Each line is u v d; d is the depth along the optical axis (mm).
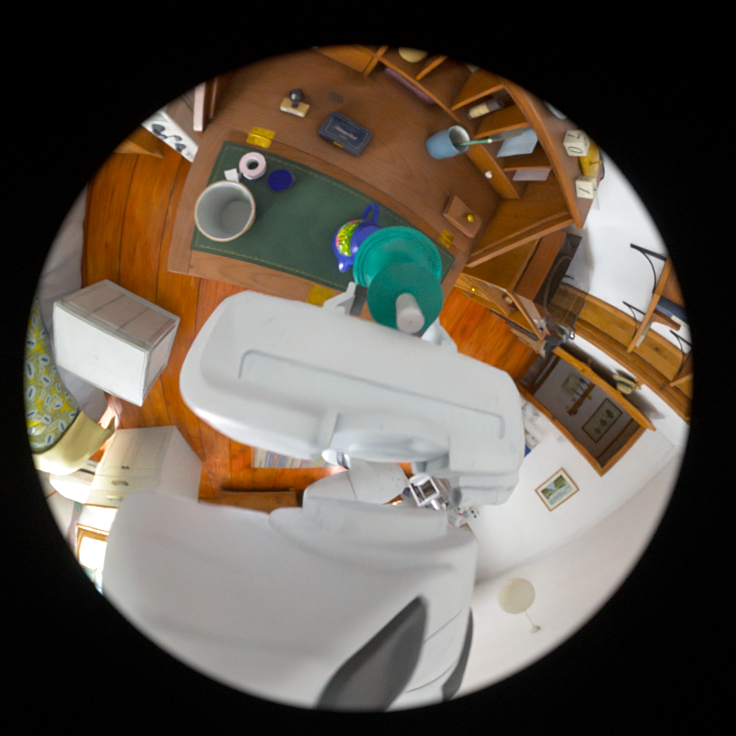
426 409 93
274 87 135
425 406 94
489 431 98
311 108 189
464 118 198
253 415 59
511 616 901
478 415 101
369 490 403
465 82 129
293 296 451
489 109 147
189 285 856
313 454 91
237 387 69
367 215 380
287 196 306
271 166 255
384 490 405
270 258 378
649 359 642
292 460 2151
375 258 194
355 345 97
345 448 98
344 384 88
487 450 88
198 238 291
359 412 81
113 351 538
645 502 655
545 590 940
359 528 51
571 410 2652
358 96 185
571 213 229
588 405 2413
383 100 198
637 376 764
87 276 490
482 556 2498
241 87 114
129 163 298
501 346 2173
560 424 2091
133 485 836
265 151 229
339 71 134
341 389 86
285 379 82
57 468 366
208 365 67
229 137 184
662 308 190
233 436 83
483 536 2641
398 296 115
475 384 108
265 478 2243
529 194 323
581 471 1667
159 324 777
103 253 490
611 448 1871
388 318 130
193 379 60
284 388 80
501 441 94
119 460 918
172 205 565
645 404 897
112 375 585
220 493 1986
